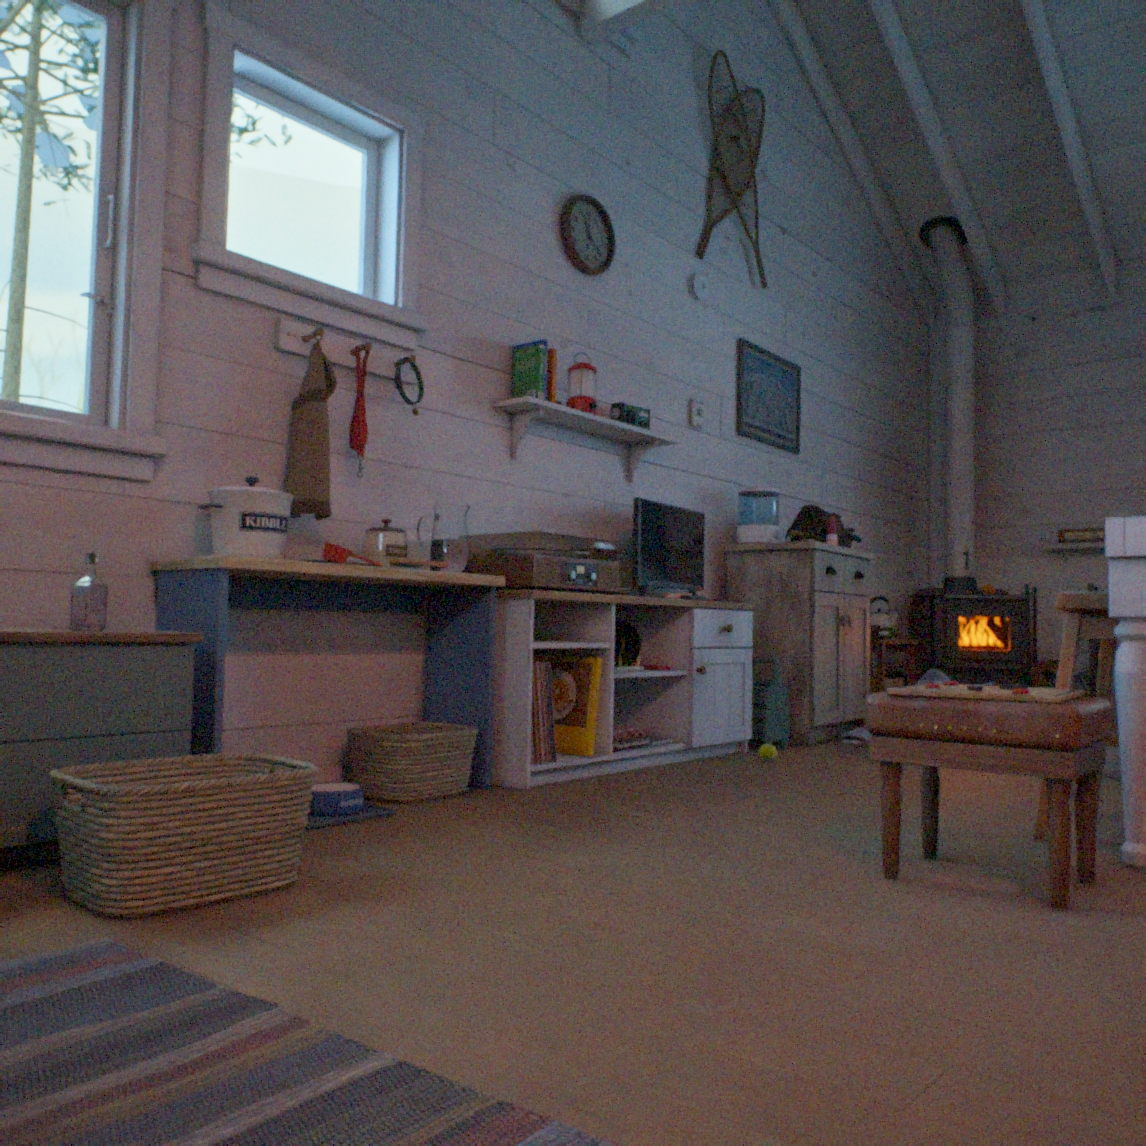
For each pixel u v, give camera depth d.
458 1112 0.982
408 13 3.181
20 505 2.252
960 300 6.046
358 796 2.523
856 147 5.766
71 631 1.906
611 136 4.005
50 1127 0.937
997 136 5.525
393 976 1.373
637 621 3.799
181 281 2.564
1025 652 5.623
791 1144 0.945
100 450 2.376
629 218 4.091
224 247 2.641
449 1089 1.030
